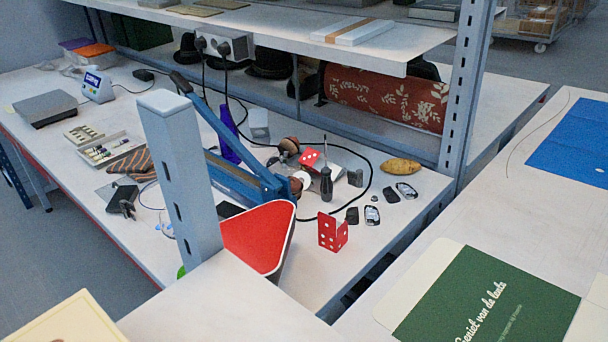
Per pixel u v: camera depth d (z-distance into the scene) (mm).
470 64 986
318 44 989
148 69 2165
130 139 1502
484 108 1507
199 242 419
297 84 1512
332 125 1536
